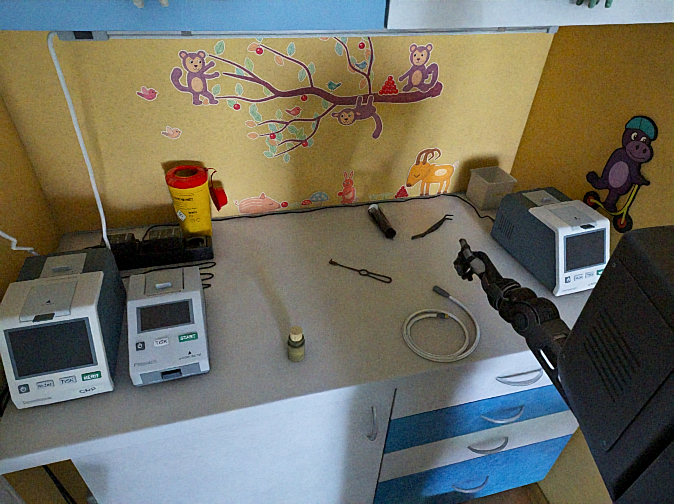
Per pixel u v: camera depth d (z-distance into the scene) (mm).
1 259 850
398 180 1332
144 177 1125
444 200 1376
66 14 568
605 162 1073
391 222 1265
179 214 1095
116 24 587
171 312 828
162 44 960
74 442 715
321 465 1007
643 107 964
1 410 763
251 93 1068
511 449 1233
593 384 414
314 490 1073
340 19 653
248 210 1259
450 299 1016
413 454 1095
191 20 606
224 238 1171
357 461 1041
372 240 1190
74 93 973
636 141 982
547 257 1034
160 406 770
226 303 977
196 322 828
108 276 857
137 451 797
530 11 721
